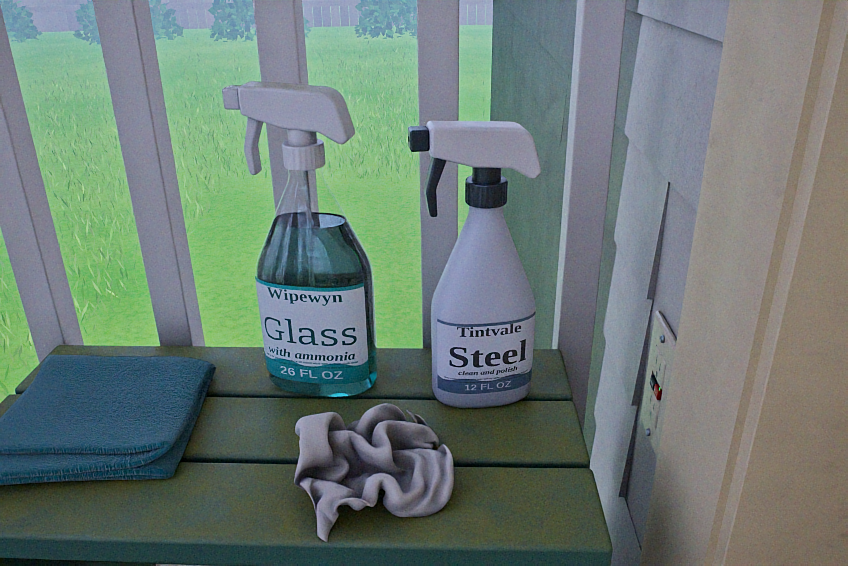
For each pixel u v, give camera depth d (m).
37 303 0.688
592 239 0.638
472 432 0.563
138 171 0.626
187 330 0.695
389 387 0.623
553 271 1.250
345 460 0.506
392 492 0.467
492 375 0.575
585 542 0.457
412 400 0.604
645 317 0.667
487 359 0.567
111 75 0.590
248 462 0.542
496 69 2.977
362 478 0.503
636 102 0.690
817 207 0.367
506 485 0.507
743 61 0.412
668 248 0.604
